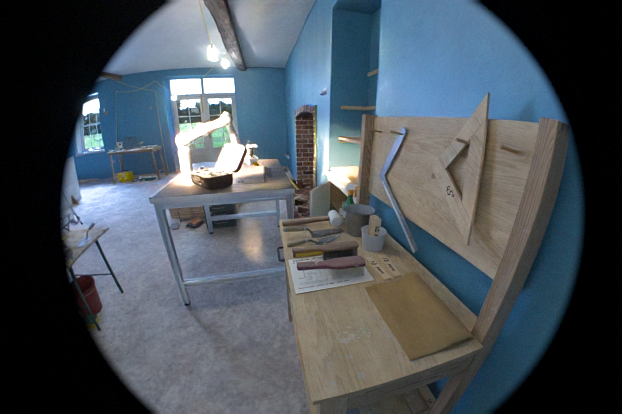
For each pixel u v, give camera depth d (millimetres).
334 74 2087
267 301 1786
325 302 740
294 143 4945
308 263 824
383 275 859
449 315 642
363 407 853
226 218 2810
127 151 4977
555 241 469
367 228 1090
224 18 2447
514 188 518
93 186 5001
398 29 992
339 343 598
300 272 881
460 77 704
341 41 1988
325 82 2260
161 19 2318
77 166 5202
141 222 3098
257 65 5423
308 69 2990
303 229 1143
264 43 3793
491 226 593
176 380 1141
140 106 5216
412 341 592
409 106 1000
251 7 2413
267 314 1662
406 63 977
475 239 650
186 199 1407
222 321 1579
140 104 5199
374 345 591
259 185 1637
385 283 819
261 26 3026
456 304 724
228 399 1081
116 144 5342
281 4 2382
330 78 2097
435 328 619
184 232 2849
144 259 2246
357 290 795
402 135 952
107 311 1537
